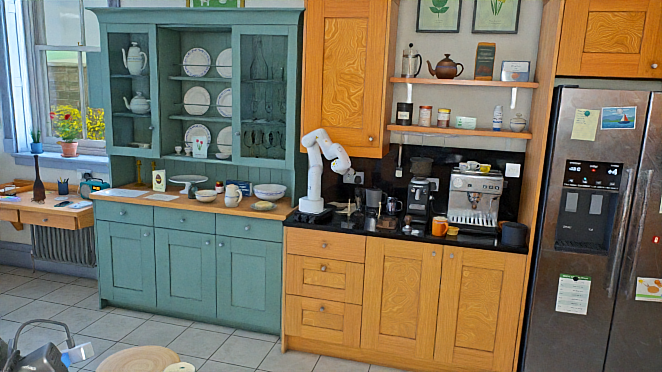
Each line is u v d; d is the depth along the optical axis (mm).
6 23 4064
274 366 3105
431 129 3107
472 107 3242
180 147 3615
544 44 2824
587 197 2589
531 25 3060
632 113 2364
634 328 2548
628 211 2450
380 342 3054
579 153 2458
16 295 3939
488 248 2757
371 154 3129
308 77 3140
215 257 3409
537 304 2653
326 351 3240
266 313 3388
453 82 3019
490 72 3054
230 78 3564
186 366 1328
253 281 3375
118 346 3262
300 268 3100
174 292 3563
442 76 3089
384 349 3056
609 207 2558
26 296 3929
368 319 3045
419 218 3151
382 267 2957
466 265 2823
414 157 3199
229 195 3313
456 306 2884
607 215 2578
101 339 3340
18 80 4220
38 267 4444
